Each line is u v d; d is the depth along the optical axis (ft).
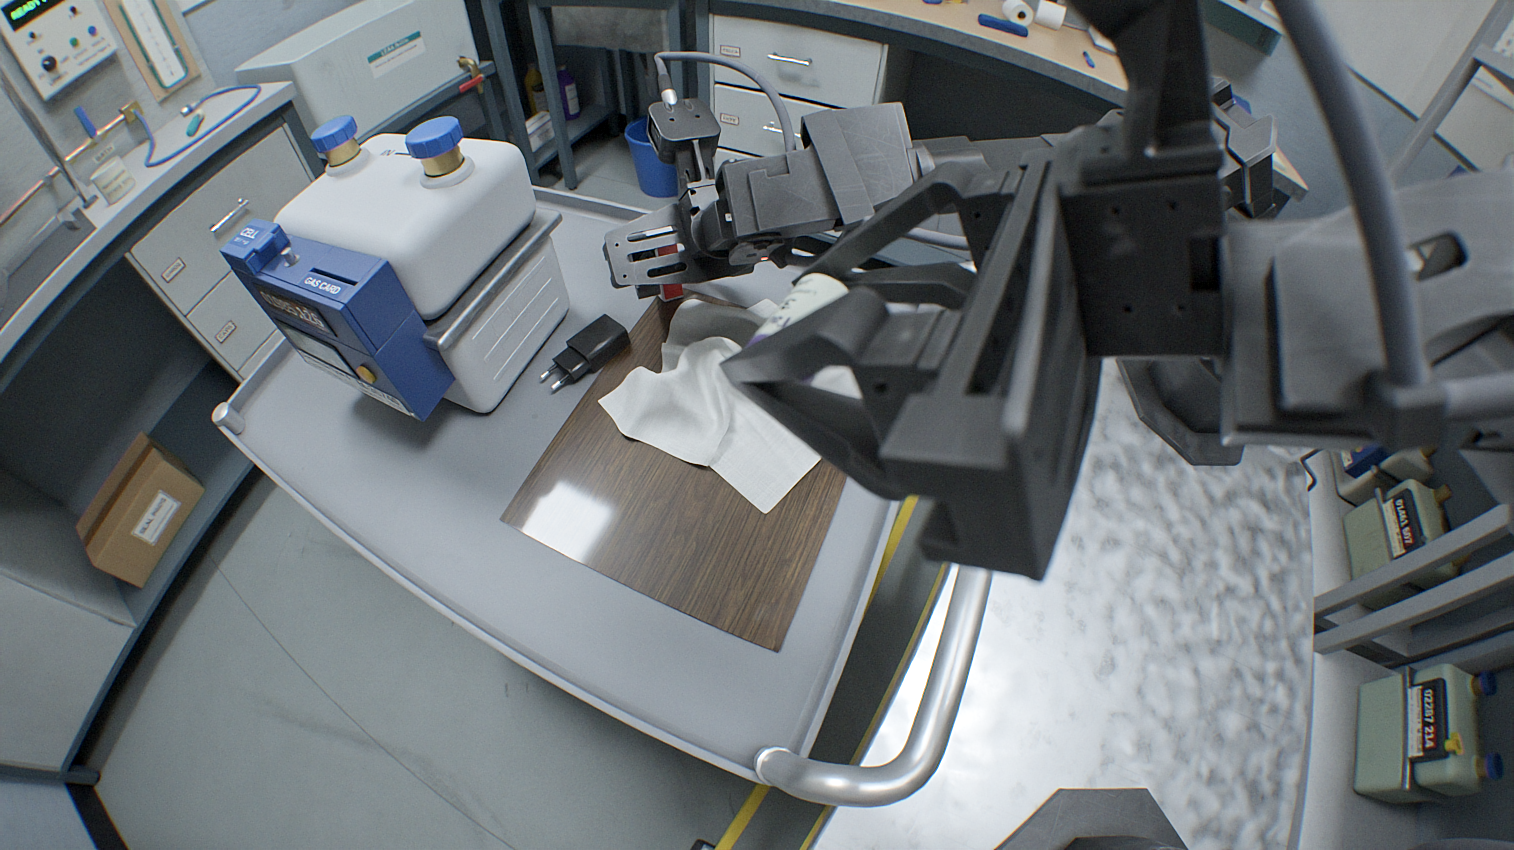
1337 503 2.131
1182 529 1.359
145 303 3.514
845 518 1.271
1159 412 1.583
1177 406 1.550
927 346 0.330
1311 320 0.190
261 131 2.803
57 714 1.940
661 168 5.996
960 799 1.001
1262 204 0.834
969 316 0.335
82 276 1.914
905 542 3.958
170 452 3.538
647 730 0.939
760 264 1.775
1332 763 1.313
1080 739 1.050
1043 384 0.246
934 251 5.158
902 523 3.351
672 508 1.279
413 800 2.801
